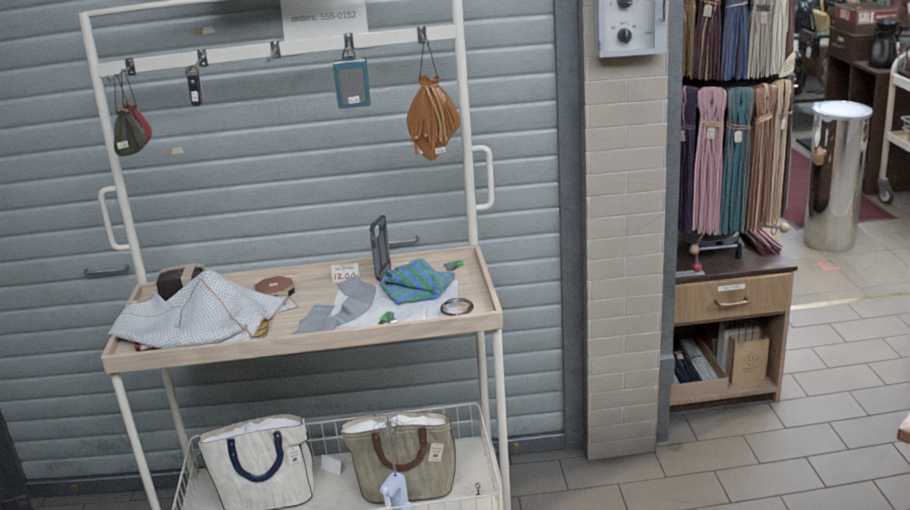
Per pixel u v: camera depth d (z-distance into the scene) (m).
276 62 2.175
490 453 2.306
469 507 2.293
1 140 2.180
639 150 2.277
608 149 2.268
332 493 2.379
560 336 2.587
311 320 1.983
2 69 2.108
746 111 2.425
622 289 2.445
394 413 2.509
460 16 2.034
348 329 1.904
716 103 2.422
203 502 2.366
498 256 2.459
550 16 2.197
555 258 2.485
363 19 2.148
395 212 2.374
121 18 2.088
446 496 2.340
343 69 1.888
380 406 2.630
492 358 2.600
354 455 2.274
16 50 2.089
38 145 2.197
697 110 2.521
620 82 2.196
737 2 2.310
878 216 4.256
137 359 1.862
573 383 2.636
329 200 2.344
